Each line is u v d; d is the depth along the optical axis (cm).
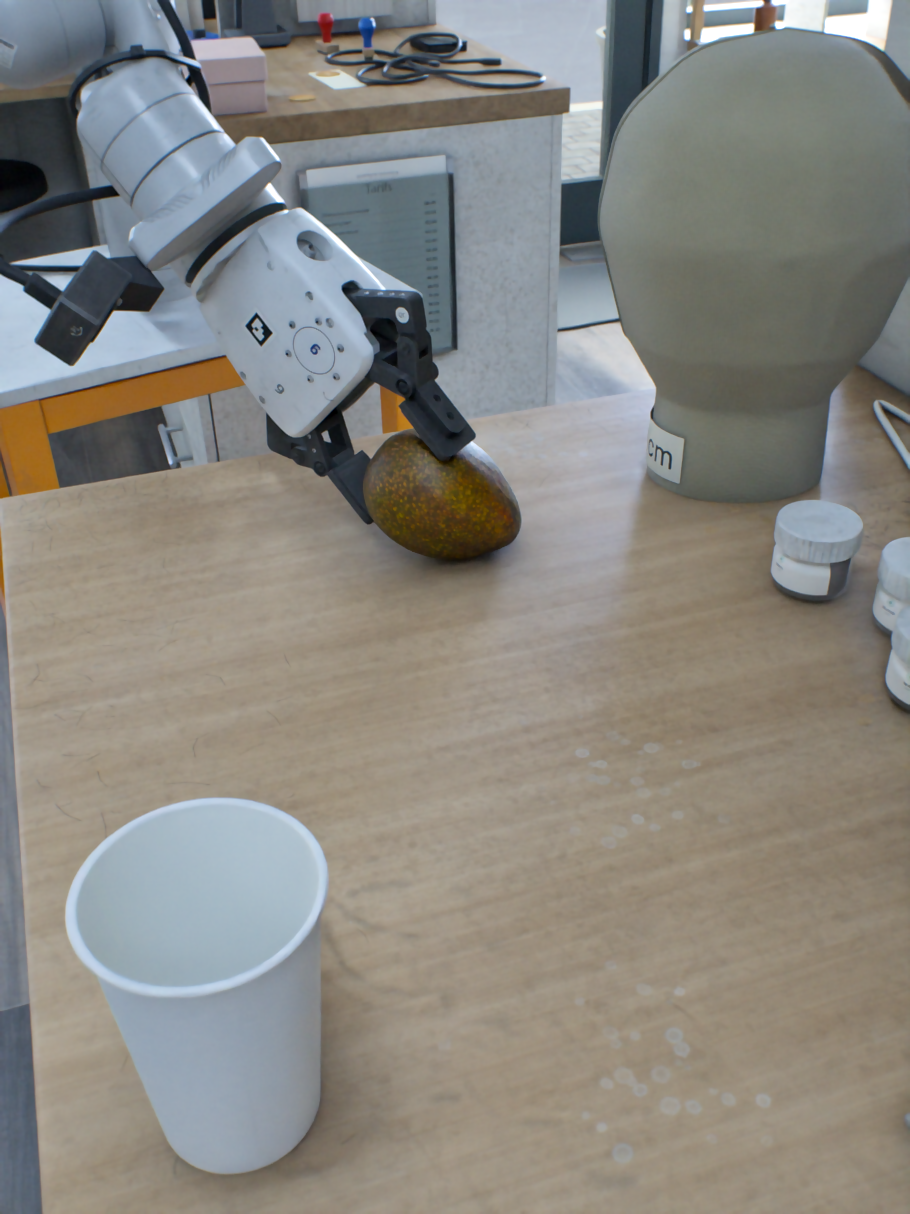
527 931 49.8
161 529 77.3
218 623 68.6
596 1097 43.5
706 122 64.8
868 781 56.7
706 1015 46.3
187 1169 41.6
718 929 49.7
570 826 54.7
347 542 75.5
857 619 67.5
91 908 38.4
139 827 40.0
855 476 81.0
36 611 70.0
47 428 111.7
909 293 89.0
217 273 69.5
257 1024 36.6
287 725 61.0
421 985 47.7
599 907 50.8
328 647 66.4
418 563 73.3
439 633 67.3
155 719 61.7
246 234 67.5
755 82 64.3
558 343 334.3
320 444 73.5
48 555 75.0
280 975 36.1
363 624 68.1
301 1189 41.0
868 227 66.1
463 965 48.5
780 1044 45.2
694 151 65.1
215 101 171.0
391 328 70.3
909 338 90.0
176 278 124.5
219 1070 37.3
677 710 61.3
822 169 64.2
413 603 69.8
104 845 39.1
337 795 56.8
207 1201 40.7
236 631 67.9
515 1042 45.5
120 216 120.5
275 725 61.1
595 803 55.9
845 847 53.3
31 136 331.2
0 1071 148.9
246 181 63.7
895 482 80.2
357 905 51.2
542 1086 44.0
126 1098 43.9
